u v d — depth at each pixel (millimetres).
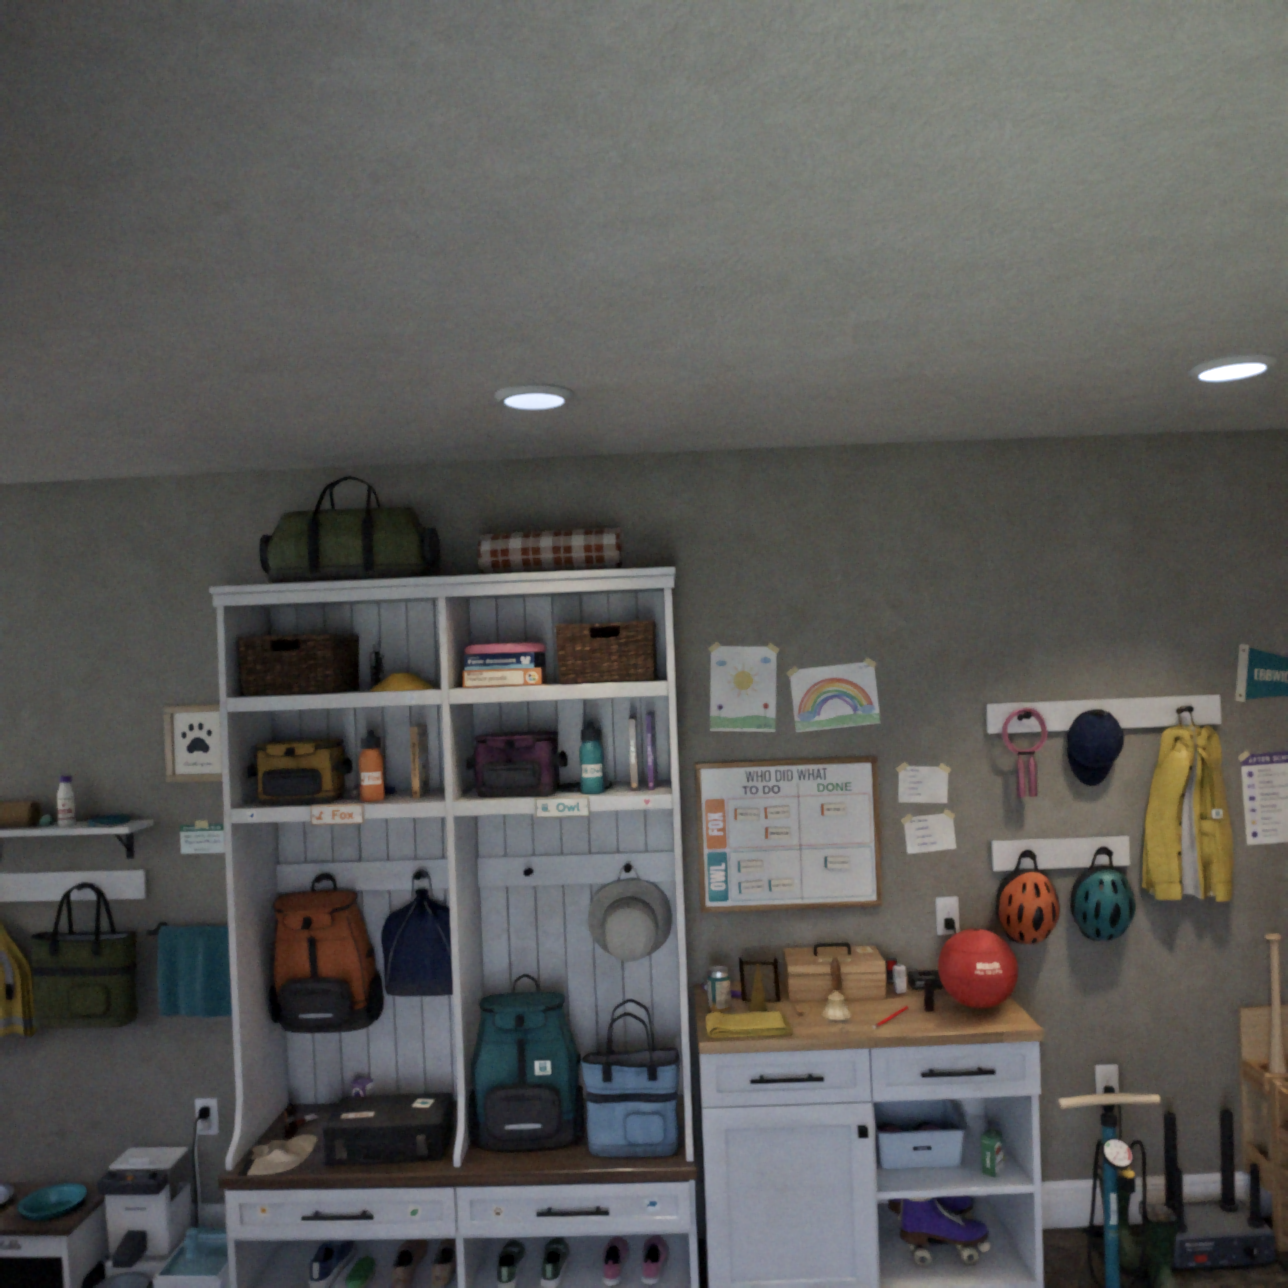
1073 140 1261
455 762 2826
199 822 3122
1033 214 1480
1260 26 1025
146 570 3139
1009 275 1725
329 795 2833
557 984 3079
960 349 2149
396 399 2377
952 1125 2848
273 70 1048
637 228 1485
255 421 2523
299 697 2781
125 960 3018
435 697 2774
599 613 3092
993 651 3082
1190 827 3003
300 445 2813
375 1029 3089
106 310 1714
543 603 3096
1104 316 1957
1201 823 2985
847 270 1680
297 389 2255
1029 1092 2605
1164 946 3059
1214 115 1205
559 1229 2627
